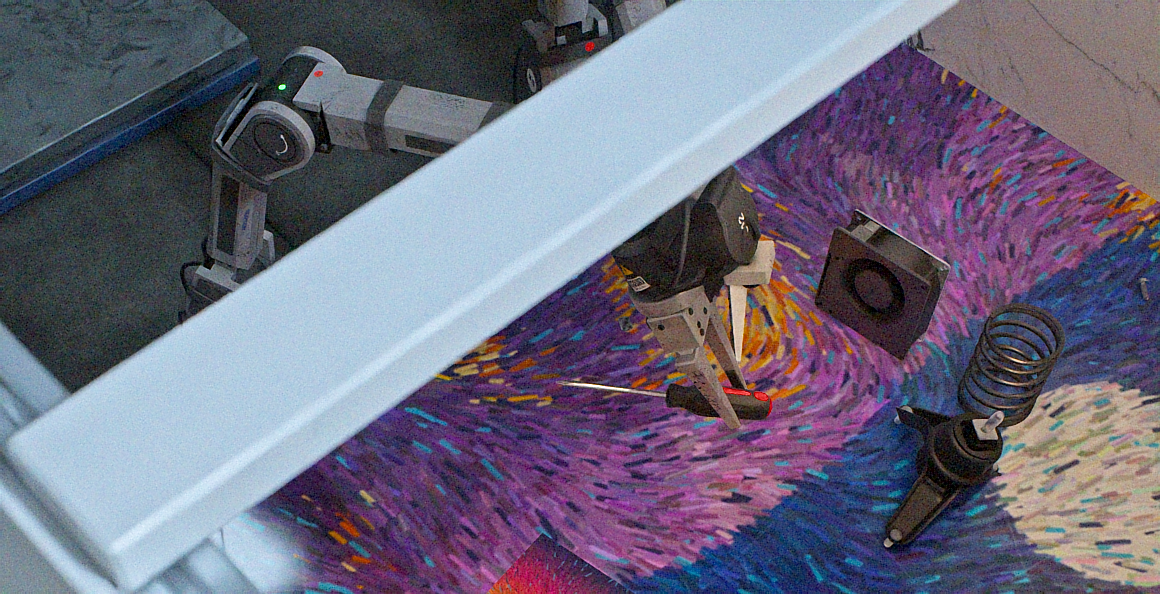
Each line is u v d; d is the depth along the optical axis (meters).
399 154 2.836
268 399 0.283
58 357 2.592
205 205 2.775
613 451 1.542
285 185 2.798
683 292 1.186
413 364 0.296
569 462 1.535
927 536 1.483
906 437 1.546
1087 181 1.731
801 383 1.584
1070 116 1.734
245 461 0.278
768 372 1.592
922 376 1.587
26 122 2.764
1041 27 1.691
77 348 2.602
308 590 1.460
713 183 1.105
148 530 0.270
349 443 1.551
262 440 0.279
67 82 2.818
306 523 1.501
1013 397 1.507
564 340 1.619
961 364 1.594
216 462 0.276
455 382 1.591
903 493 1.510
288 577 1.468
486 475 1.528
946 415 1.502
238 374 0.287
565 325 1.630
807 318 1.630
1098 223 1.696
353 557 1.479
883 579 1.458
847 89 1.816
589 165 0.314
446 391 1.585
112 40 2.878
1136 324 1.619
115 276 2.687
